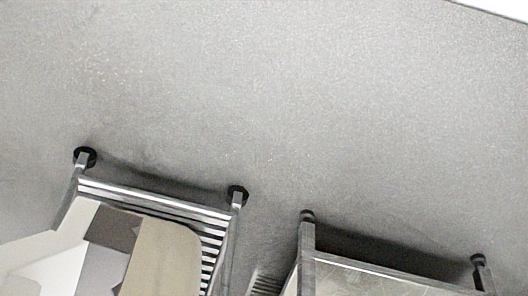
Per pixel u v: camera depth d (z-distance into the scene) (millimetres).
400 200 1780
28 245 120
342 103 1609
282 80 1582
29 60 1592
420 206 1788
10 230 1939
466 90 1567
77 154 1704
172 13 1495
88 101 1652
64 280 127
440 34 1486
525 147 1653
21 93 1650
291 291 1767
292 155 1713
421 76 1552
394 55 1524
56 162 1775
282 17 1485
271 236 1889
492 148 1661
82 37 1546
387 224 1834
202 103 1634
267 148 1704
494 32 1475
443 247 1873
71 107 1666
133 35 1534
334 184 1761
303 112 1632
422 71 1544
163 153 1735
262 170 1748
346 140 1674
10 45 1570
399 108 1608
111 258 130
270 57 1547
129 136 1708
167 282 1524
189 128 1682
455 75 1545
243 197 1752
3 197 1863
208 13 1490
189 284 1555
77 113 1675
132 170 1775
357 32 1495
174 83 1605
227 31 1514
